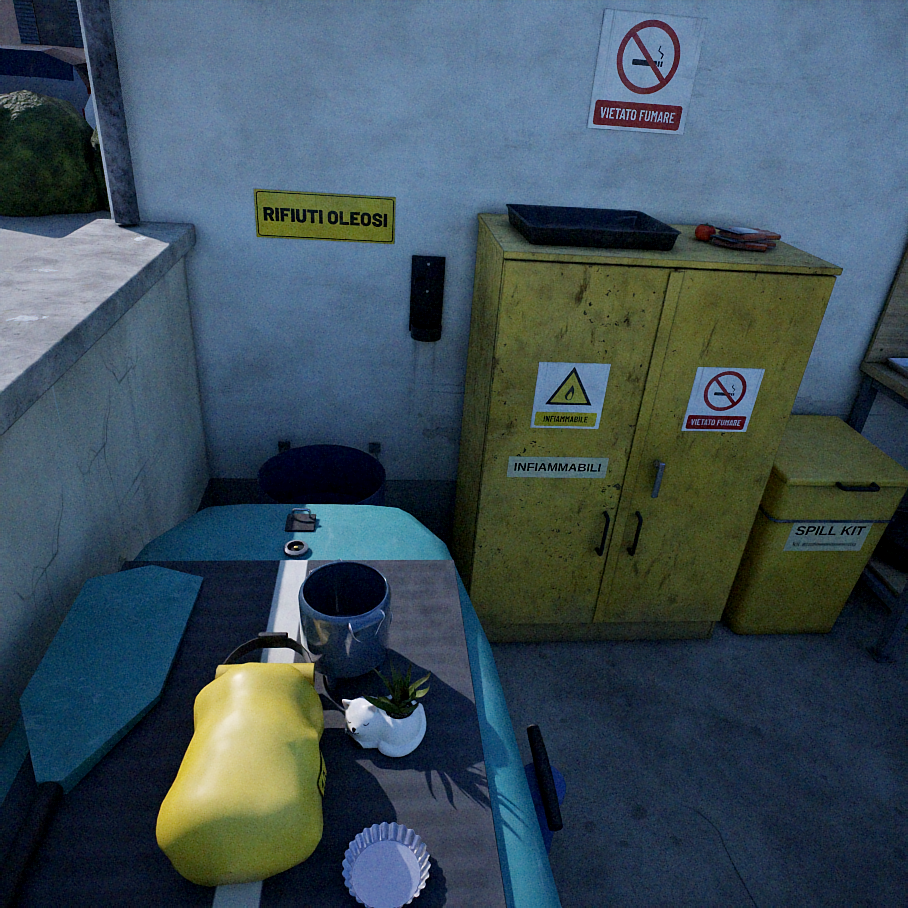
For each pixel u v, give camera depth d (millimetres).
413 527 1478
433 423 2482
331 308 2243
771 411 2009
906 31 2012
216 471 2491
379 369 2362
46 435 1237
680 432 2013
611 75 1990
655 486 2050
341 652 1010
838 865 1777
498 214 2133
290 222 2099
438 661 1126
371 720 959
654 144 2095
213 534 1388
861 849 1820
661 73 2001
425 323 2284
